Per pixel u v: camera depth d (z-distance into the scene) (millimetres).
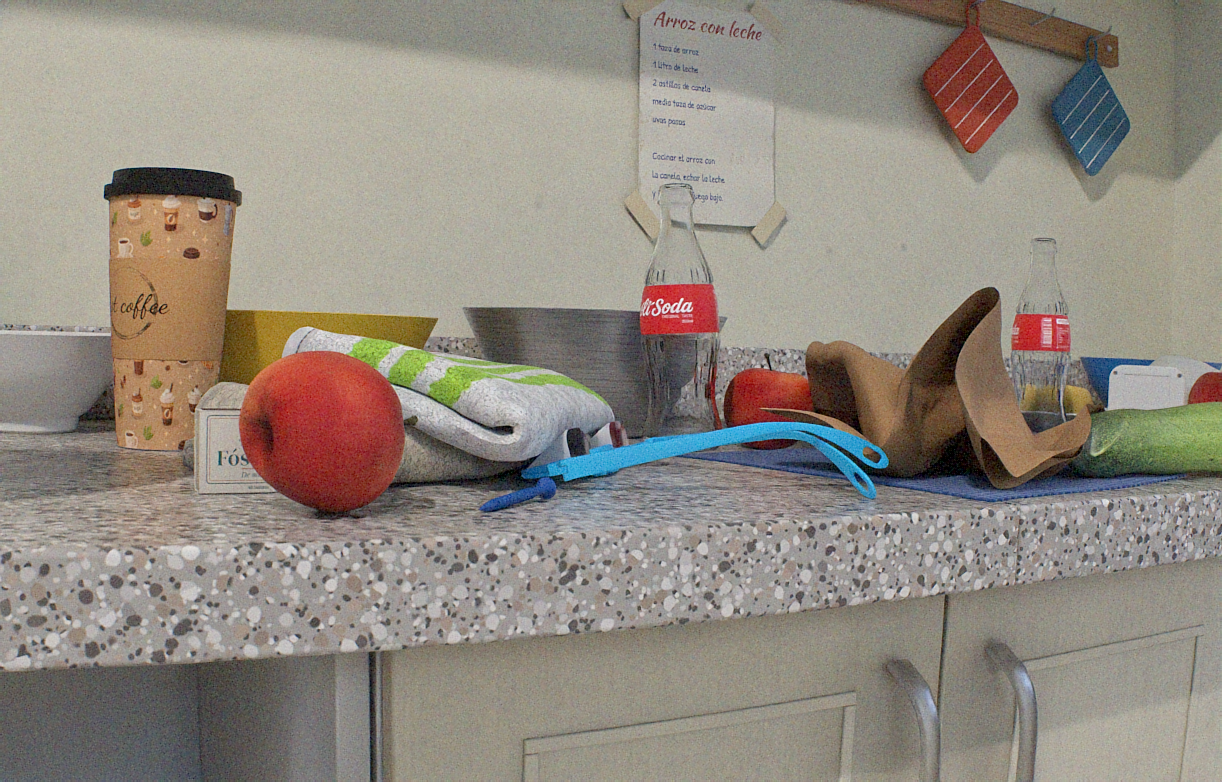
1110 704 676
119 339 632
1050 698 648
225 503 458
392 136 947
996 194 1282
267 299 904
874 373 680
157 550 358
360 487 433
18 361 659
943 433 633
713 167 1091
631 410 836
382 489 446
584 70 1028
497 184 994
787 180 1141
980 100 1221
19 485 472
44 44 808
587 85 1030
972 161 1262
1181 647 709
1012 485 598
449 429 520
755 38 1107
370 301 945
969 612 610
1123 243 1395
